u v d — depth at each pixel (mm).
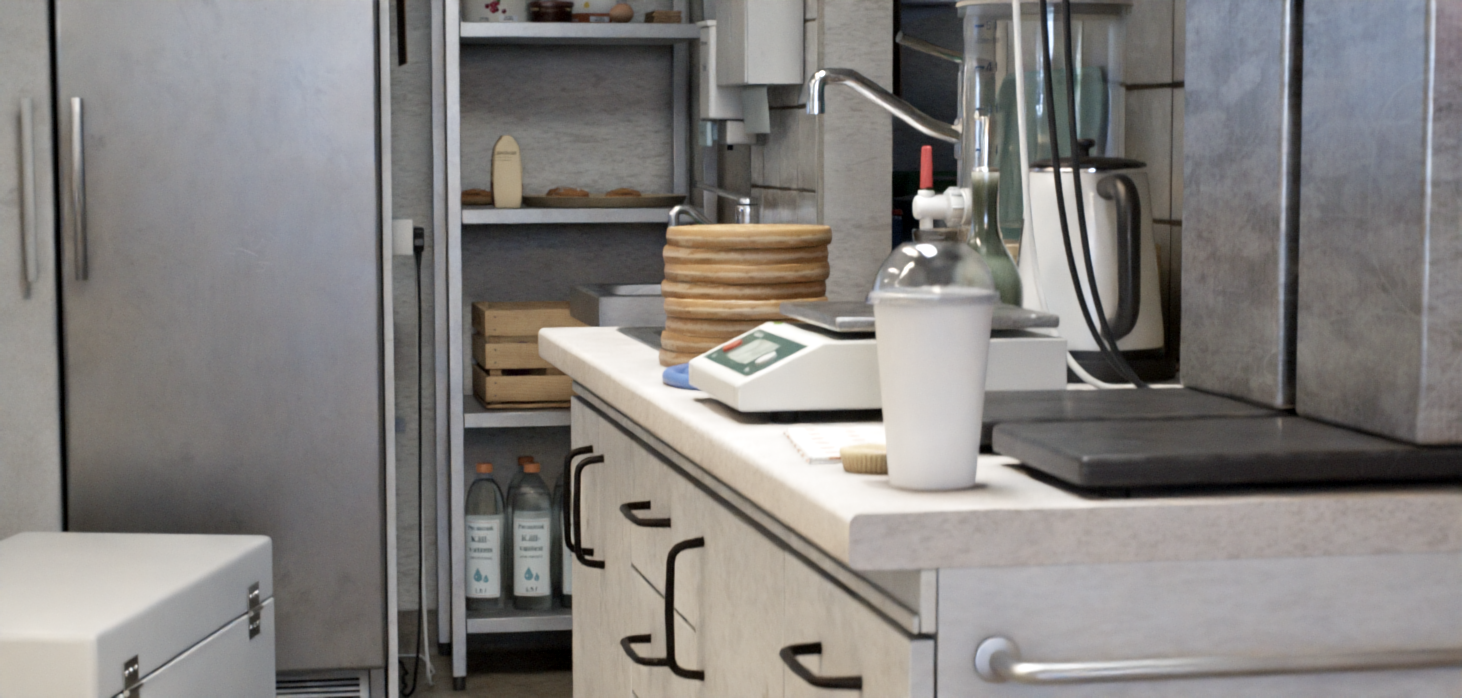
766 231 2682
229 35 4908
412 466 5716
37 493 4922
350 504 5034
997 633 1704
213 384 4964
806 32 4578
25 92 4849
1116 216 2506
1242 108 2066
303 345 4989
